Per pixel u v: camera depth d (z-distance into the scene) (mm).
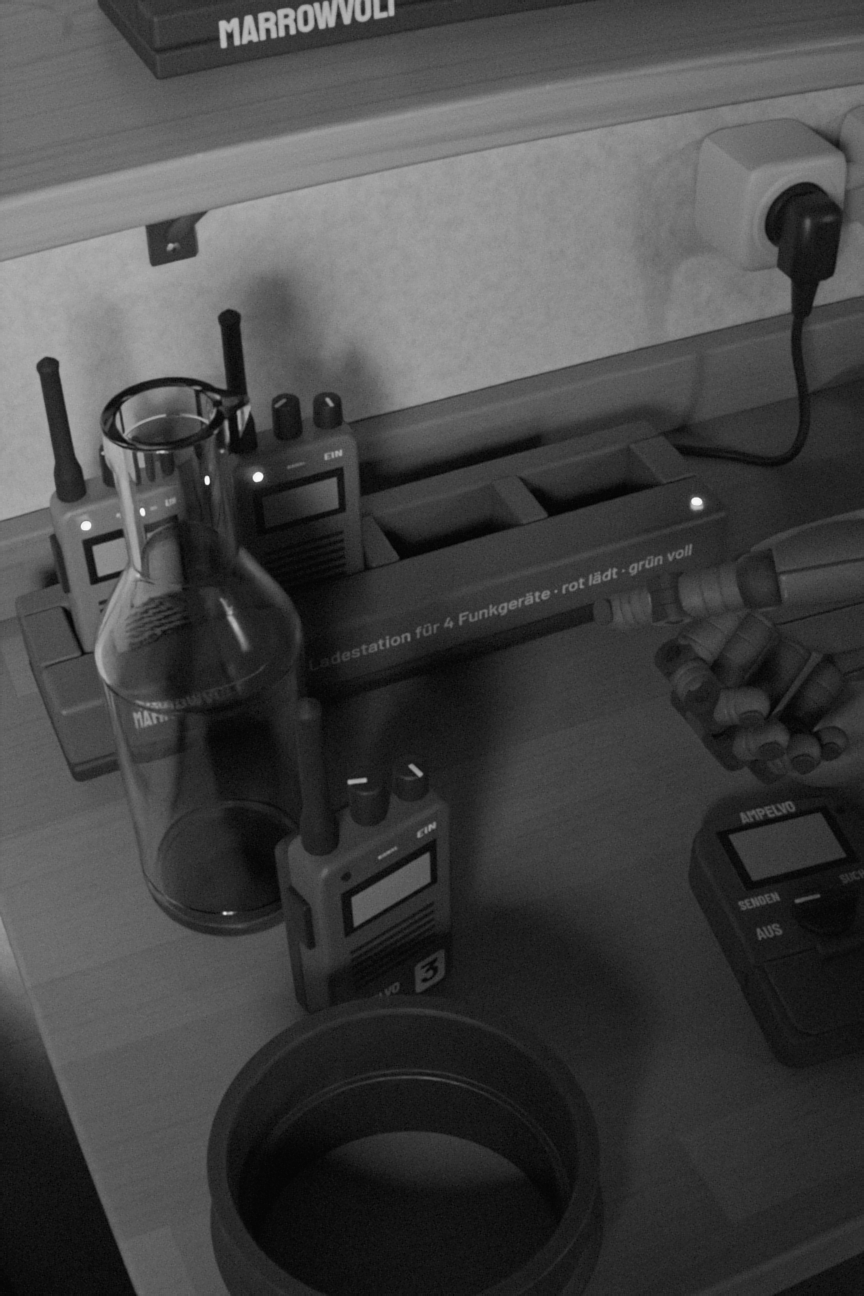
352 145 529
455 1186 603
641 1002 662
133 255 746
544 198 819
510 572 771
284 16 554
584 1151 521
